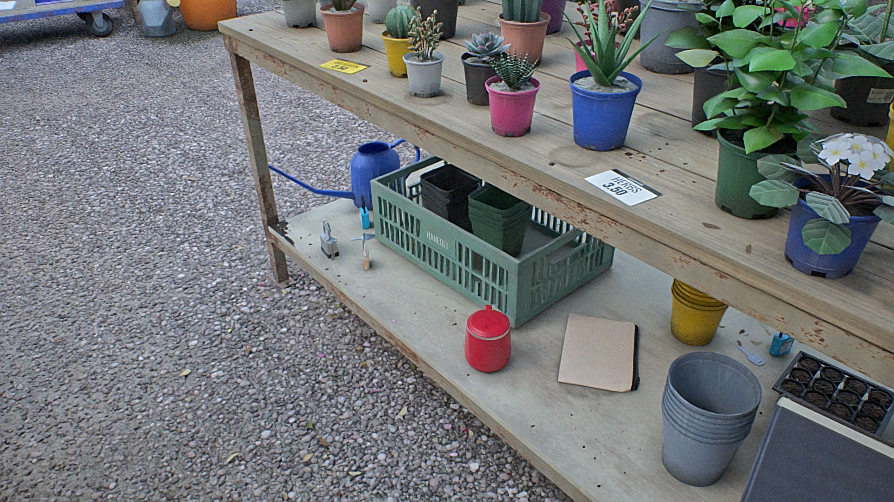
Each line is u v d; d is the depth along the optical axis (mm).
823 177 698
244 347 1714
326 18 1300
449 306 1515
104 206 2331
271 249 1871
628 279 1593
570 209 881
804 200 664
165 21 4007
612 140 927
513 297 1396
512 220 1562
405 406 1526
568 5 1631
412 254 1640
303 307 1845
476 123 1027
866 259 707
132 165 2600
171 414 1526
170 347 1718
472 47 1062
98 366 1662
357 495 1339
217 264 2025
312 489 1352
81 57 3767
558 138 976
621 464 1145
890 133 809
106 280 1962
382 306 1519
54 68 3622
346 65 1266
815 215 644
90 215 2290
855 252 658
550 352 1383
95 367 1660
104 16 4053
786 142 756
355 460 1411
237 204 2337
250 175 2511
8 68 3636
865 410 1181
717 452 1038
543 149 946
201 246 2113
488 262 1646
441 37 1397
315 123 2928
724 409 1116
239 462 1411
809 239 621
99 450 1441
